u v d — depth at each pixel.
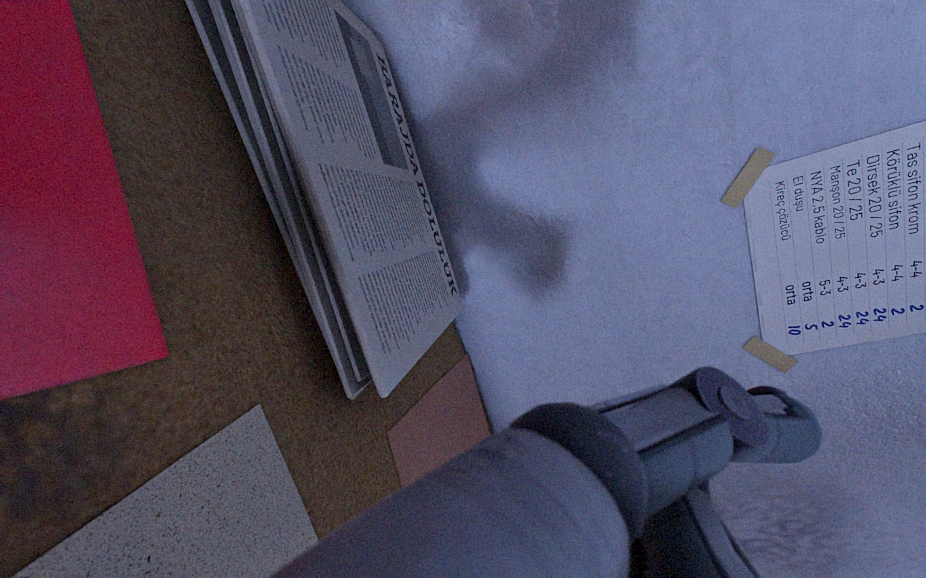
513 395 0.492
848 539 0.462
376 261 0.237
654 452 0.055
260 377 0.173
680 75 0.346
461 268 0.450
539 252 0.425
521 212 0.415
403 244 0.285
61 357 0.109
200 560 0.130
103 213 0.128
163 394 0.133
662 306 0.417
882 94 0.322
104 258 0.125
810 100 0.333
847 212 0.353
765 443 0.068
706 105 0.350
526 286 0.441
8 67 0.114
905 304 0.368
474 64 0.377
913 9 0.302
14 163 0.109
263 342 0.180
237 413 0.158
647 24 0.339
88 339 0.116
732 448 0.066
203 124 0.179
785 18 0.319
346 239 0.210
